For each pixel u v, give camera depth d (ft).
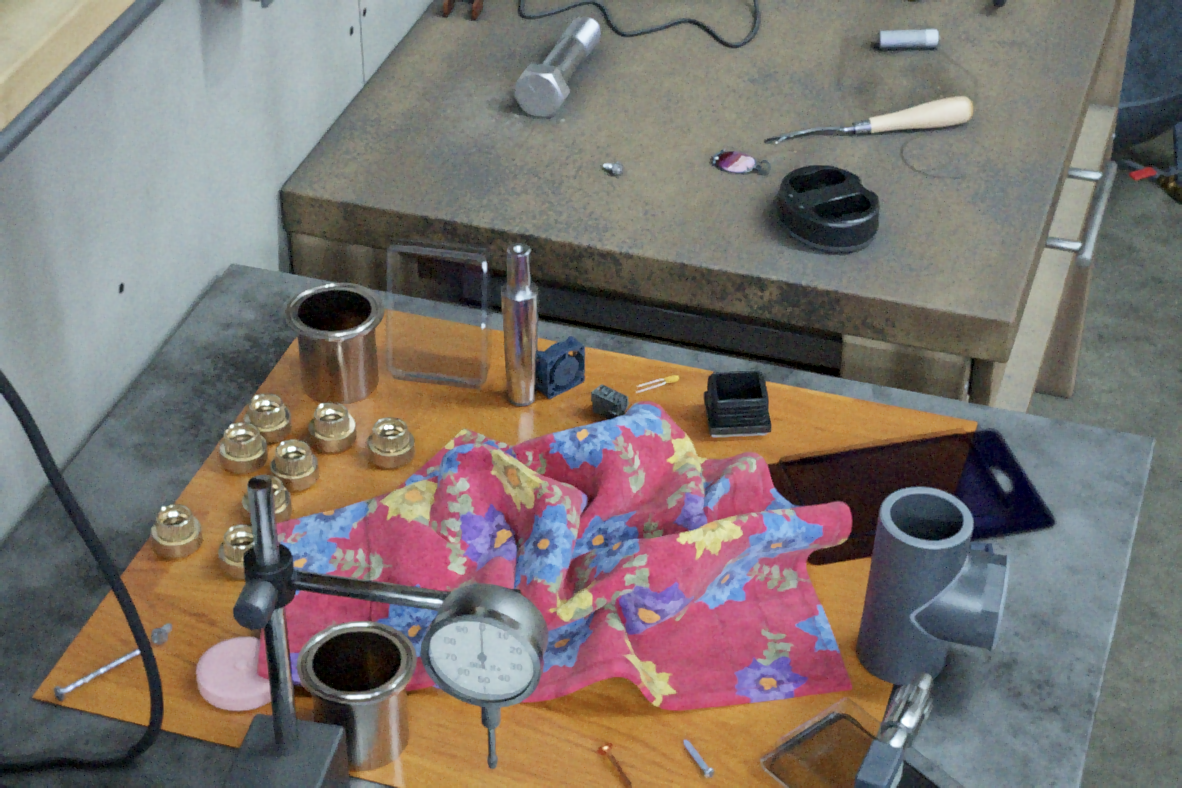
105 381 5.086
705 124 6.030
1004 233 5.625
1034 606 4.569
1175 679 8.659
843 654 4.454
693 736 4.281
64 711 4.335
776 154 5.913
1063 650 4.470
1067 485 4.865
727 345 5.888
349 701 4.083
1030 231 5.632
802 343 5.813
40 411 4.828
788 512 4.487
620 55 6.319
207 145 5.356
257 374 5.168
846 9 6.531
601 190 5.776
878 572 4.277
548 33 6.417
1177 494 9.514
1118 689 8.616
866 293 5.425
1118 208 11.227
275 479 4.758
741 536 4.422
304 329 4.974
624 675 4.280
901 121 5.975
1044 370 9.979
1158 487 9.549
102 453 4.945
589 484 4.730
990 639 4.272
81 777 4.203
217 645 4.411
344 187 5.785
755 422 4.957
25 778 4.200
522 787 4.180
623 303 5.914
